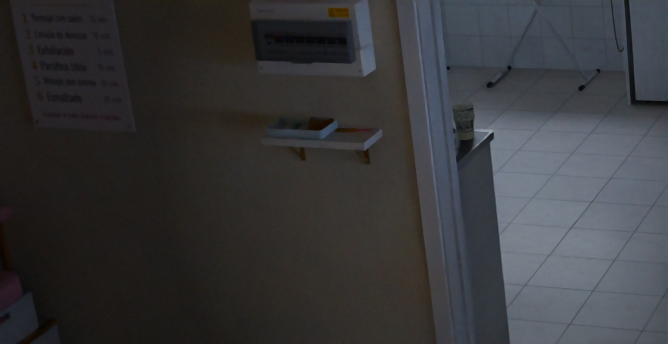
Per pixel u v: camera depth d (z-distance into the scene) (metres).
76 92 4.931
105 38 4.816
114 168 5.016
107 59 4.843
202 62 4.752
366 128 4.640
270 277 4.970
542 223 6.840
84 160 5.045
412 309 4.836
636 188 7.162
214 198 4.927
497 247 5.490
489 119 8.244
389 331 4.896
